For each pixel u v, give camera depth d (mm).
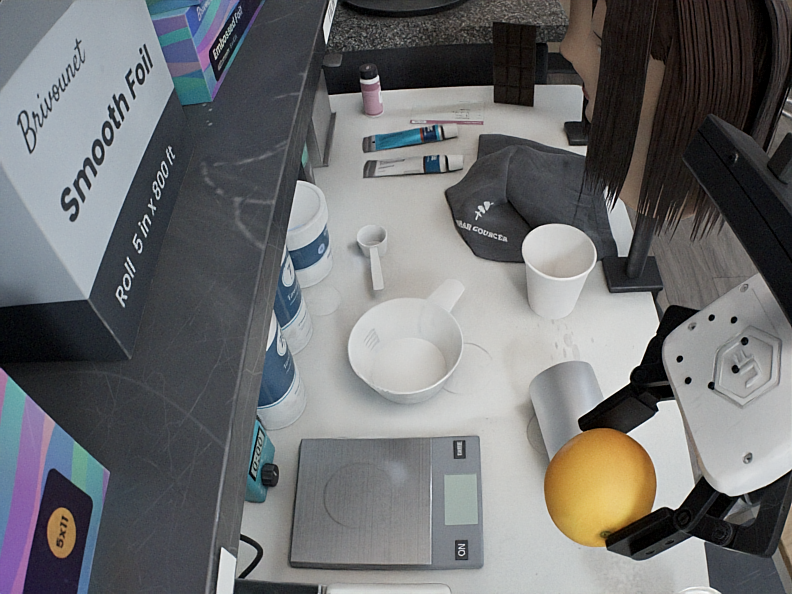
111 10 157
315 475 650
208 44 242
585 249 731
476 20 1073
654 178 546
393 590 405
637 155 604
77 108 143
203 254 194
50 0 124
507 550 596
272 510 649
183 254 195
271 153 222
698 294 1727
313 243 783
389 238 881
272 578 600
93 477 140
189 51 230
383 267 848
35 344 165
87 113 148
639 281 774
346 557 590
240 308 179
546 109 1040
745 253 1803
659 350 327
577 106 1040
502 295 799
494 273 823
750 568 998
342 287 834
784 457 222
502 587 572
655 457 637
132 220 176
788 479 228
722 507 263
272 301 198
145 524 139
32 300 148
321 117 987
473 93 1087
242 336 172
